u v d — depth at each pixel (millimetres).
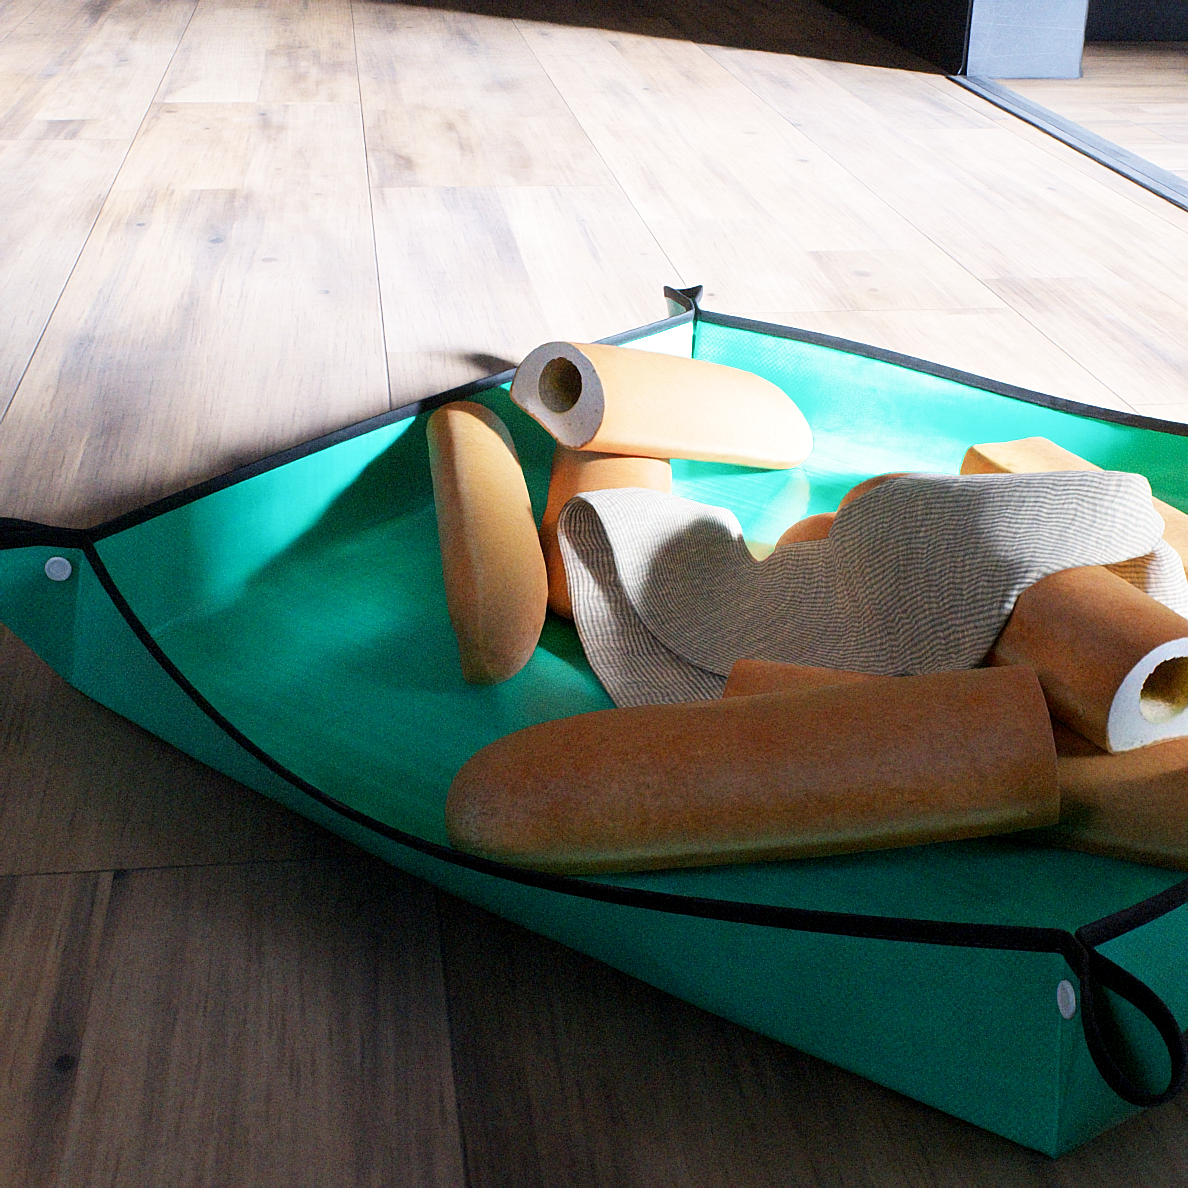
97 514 801
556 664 677
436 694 654
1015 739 519
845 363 882
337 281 1149
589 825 530
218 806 585
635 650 678
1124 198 1404
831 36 2155
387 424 770
